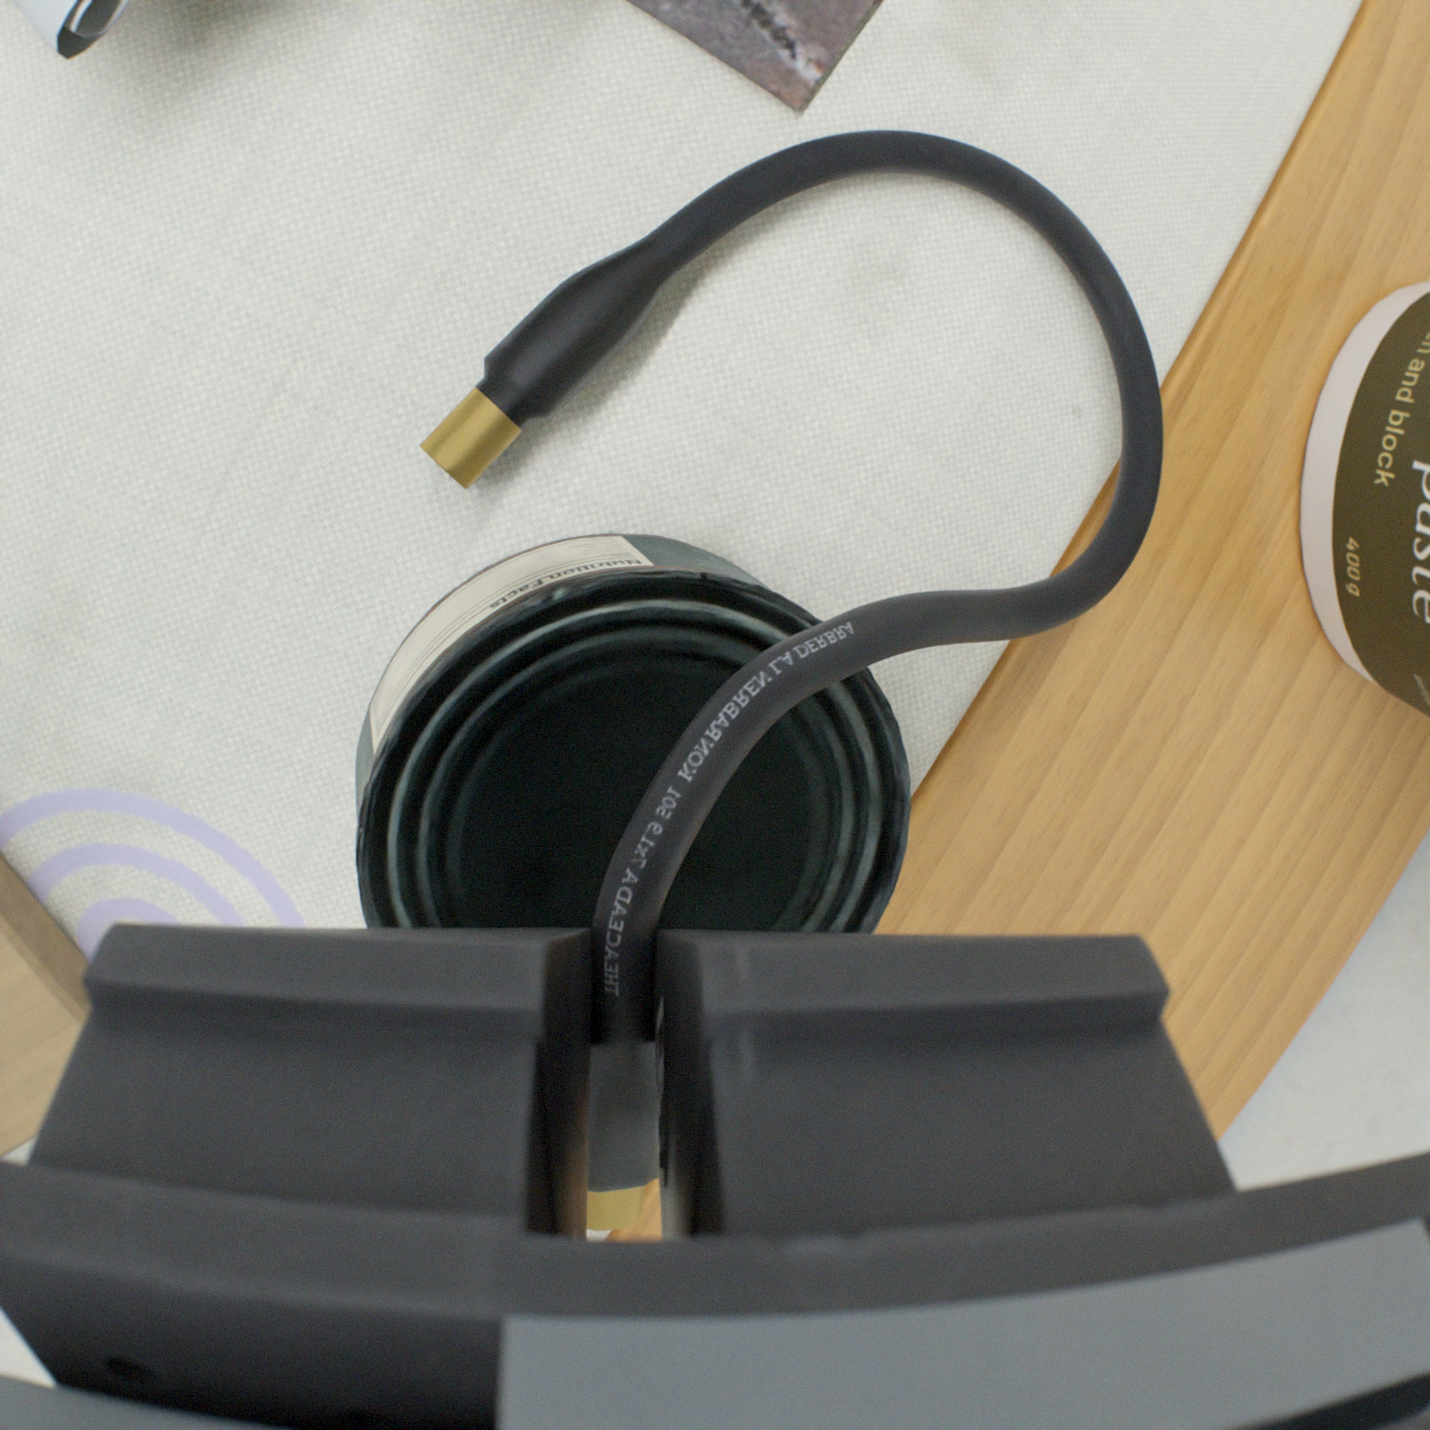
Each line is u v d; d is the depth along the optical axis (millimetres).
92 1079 51
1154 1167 51
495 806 169
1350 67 198
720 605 167
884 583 208
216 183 151
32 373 152
